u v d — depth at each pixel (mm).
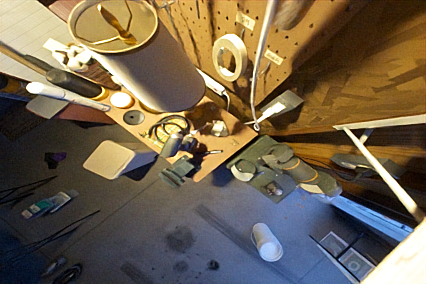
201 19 222
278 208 1352
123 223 1315
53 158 1366
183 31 289
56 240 1290
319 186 414
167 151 338
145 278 1265
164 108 272
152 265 1279
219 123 545
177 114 589
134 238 1302
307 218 1345
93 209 1325
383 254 1319
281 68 204
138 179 1363
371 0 96
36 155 1374
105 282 1257
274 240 1092
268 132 589
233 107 596
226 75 279
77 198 1334
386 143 282
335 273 1294
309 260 1303
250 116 553
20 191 1334
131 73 163
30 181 1345
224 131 543
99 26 165
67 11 405
